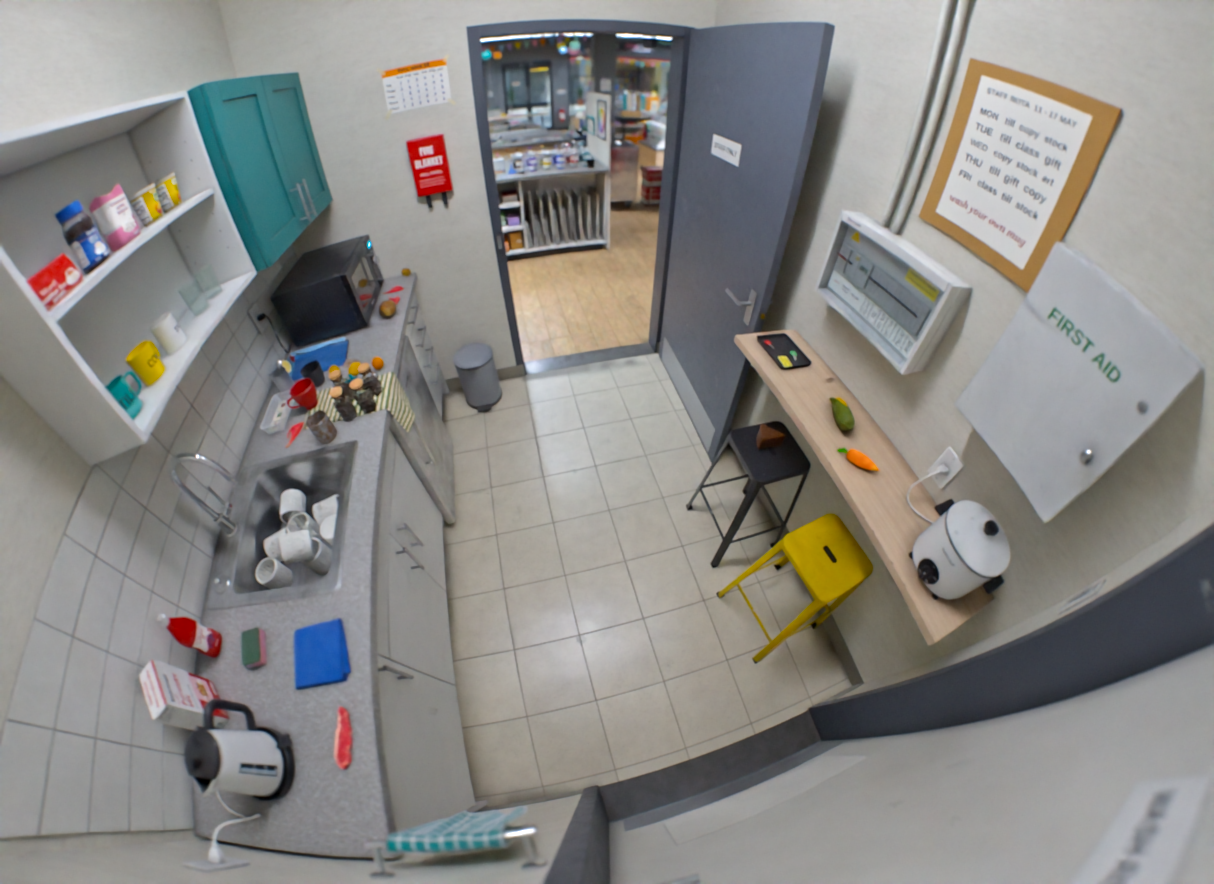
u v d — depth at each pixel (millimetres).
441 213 1755
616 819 1216
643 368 2817
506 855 559
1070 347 469
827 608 1559
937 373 946
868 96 812
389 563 1132
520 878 424
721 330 1849
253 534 1000
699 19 1249
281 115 918
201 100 507
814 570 1217
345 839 518
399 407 1353
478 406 2498
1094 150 320
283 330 1486
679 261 2152
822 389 1321
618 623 1733
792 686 1539
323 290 1384
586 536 2004
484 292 2185
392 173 1513
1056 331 491
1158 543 356
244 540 950
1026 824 226
